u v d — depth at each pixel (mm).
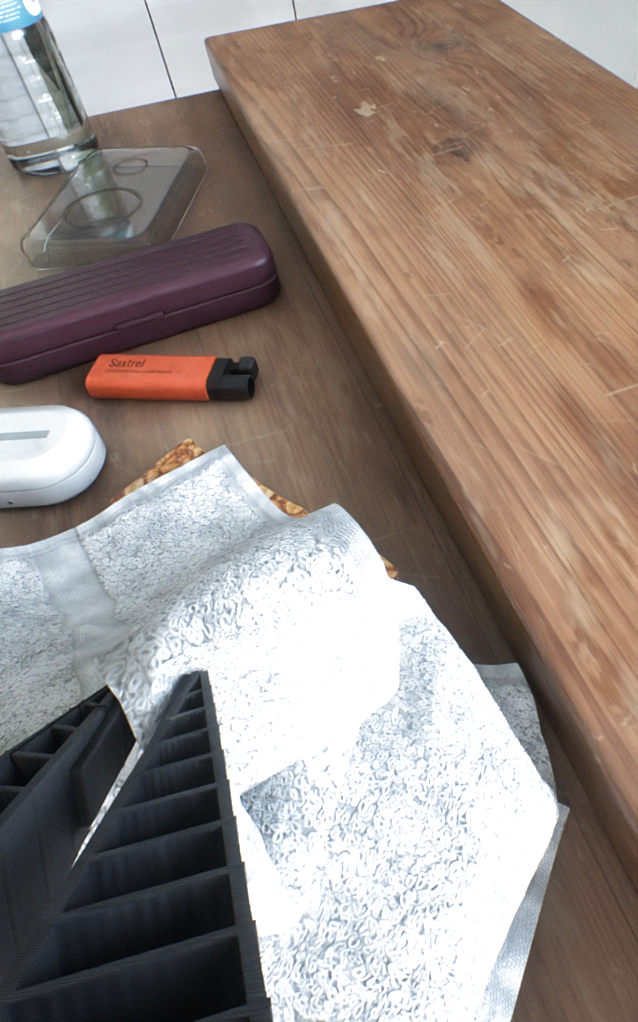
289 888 146
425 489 295
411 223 366
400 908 155
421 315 315
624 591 218
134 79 1740
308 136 439
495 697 224
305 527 156
